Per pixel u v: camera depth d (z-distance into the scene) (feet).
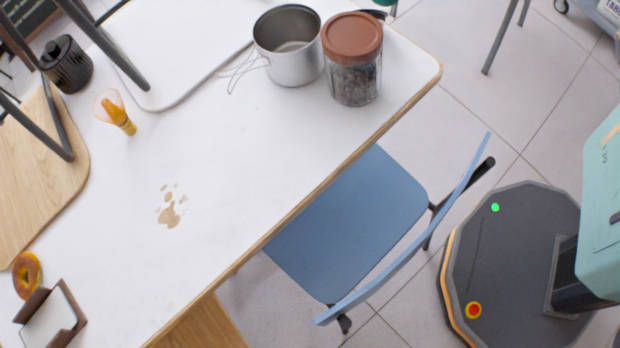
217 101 2.393
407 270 4.227
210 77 2.477
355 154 2.158
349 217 3.004
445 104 4.978
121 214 2.168
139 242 2.087
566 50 5.154
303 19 2.294
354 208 3.027
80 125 2.480
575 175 4.377
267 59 2.134
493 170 4.554
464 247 3.433
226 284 4.381
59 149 2.051
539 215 3.444
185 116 2.380
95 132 2.434
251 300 4.282
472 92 5.009
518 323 3.078
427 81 2.288
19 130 2.526
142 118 2.420
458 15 5.576
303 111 2.293
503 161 4.582
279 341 4.069
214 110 2.369
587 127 4.612
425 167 4.673
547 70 5.038
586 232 1.722
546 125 4.700
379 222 2.962
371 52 1.828
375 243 2.903
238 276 4.405
